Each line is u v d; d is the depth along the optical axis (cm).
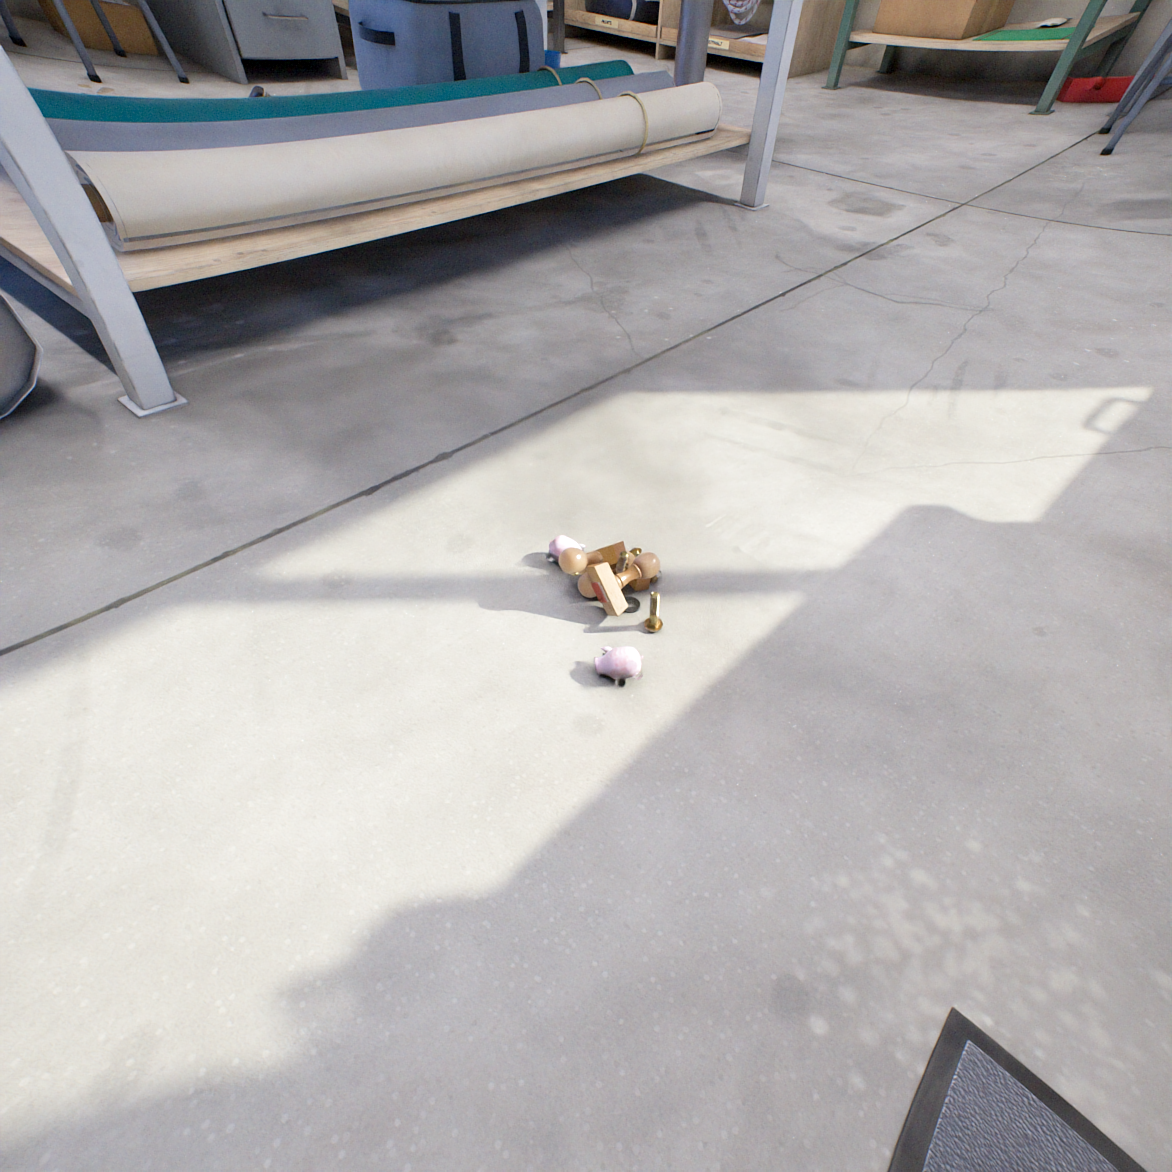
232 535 96.3
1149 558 101.4
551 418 122.4
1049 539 103.7
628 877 64.8
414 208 144.7
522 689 79.6
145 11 260.5
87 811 67.6
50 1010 57.0
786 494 109.2
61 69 255.4
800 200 219.0
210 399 120.8
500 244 181.5
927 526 104.8
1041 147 265.0
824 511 106.5
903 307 163.1
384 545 96.3
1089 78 305.0
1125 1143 54.9
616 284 166.7
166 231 119.2
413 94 167.8
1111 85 302.4
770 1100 53.7
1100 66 324.1
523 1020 56.4
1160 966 62.8
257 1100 52.8
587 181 167.0
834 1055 56.0
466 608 88.4
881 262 183.3
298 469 107.9
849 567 97.4
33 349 110.8
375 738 74.2
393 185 139.9
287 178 126.9
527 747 74.1
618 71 205.6
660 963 59.8
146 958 59.0
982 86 341.7
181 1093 53.2
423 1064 54.2
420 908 62.1
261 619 85.6
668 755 74.2
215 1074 53.8
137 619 84.8
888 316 159.2
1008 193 227.6
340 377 128.6
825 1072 55.2
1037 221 208.3
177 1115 52.5
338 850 65.5
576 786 71.1
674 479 110.8
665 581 93.7
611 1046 55.5
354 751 73.0
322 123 143.1
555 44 380.0
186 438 112.3
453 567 93.8
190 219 120.0
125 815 67.4
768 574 95.6
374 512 101.4
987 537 103.5
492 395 127.2
